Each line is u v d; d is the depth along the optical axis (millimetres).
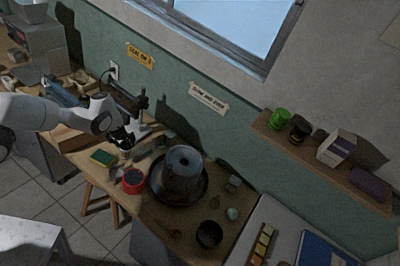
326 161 876
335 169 882
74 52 1666
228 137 1260
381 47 720
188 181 1094
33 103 661
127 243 1766
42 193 1842
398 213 954
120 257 1691
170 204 1118
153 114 1522
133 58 1355
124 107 1174
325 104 897
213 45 1100
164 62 1242
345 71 805
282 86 954
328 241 1200
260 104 1052
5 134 590
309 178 1106
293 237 1161
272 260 1054
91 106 925
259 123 948
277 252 1086
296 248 1125
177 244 1038
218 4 1010
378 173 918
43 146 1541
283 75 930
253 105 1074
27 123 654
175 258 1179
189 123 1375
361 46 746
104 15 1312
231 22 1018
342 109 872
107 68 1546
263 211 1216
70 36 1594
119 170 1202
